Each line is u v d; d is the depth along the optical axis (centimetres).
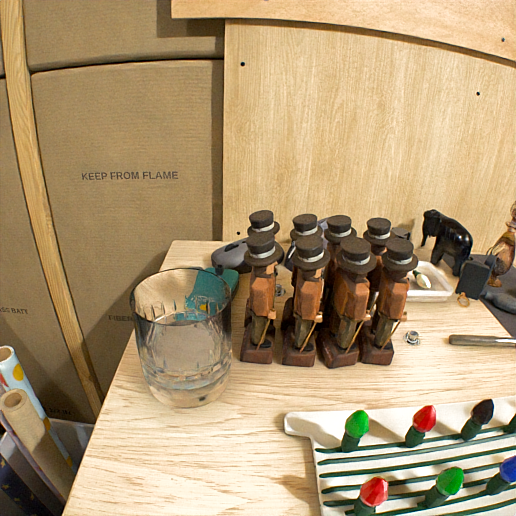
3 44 45.5
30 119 53.1
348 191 58.0
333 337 36.6
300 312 31.6
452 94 48.8
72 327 75.7
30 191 59.2
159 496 22.4
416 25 42.8
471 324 41.4
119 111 53.6
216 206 62.3
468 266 45.4
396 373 34.2
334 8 42.4
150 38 47.3
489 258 46.3
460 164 54.7
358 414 22.5
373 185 57.3
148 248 66.6
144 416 28.9
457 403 28.9
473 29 42.1
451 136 52.3
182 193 61.1
